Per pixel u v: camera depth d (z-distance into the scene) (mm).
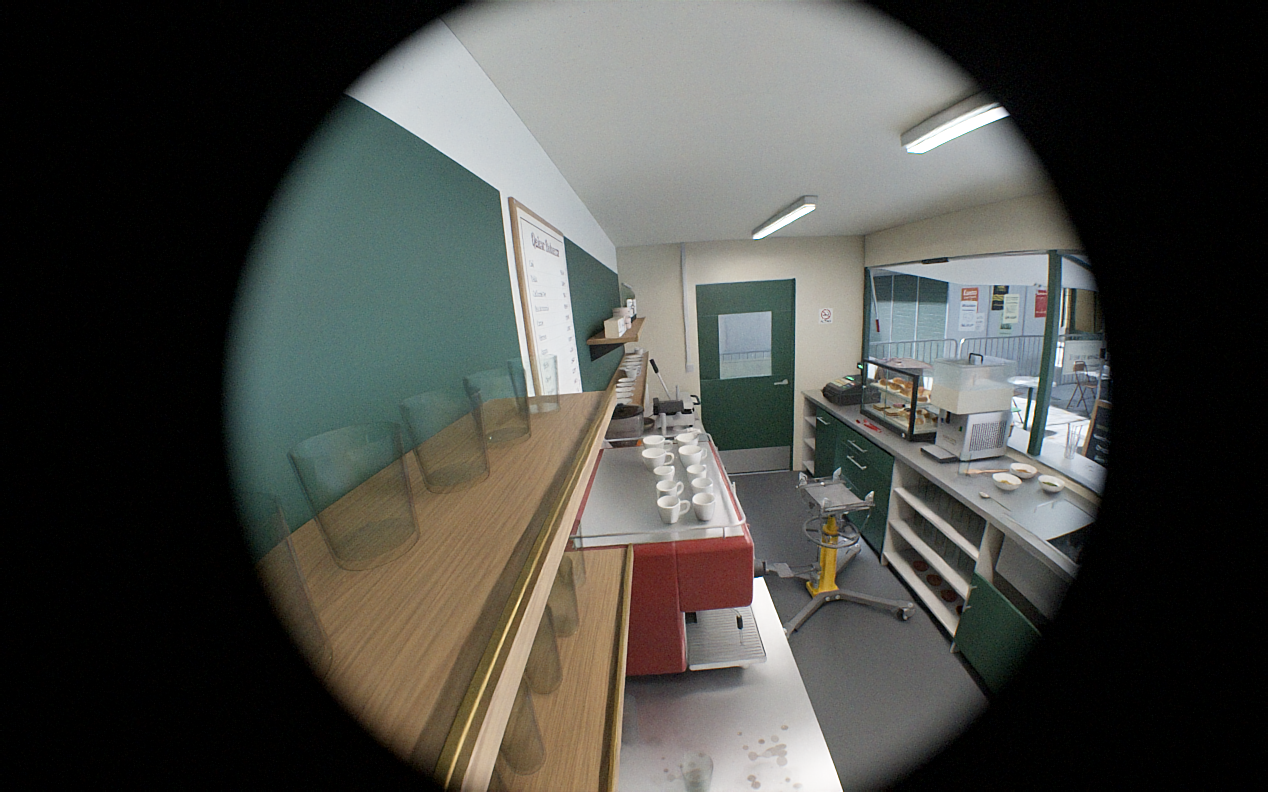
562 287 1314
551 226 1212
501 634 171
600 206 2032
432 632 186
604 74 790
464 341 629
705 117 1051
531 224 996
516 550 256
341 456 349
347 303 367
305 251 308
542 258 1087
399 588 219
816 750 807
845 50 704
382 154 415
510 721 444
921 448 2327
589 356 1812
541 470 383
